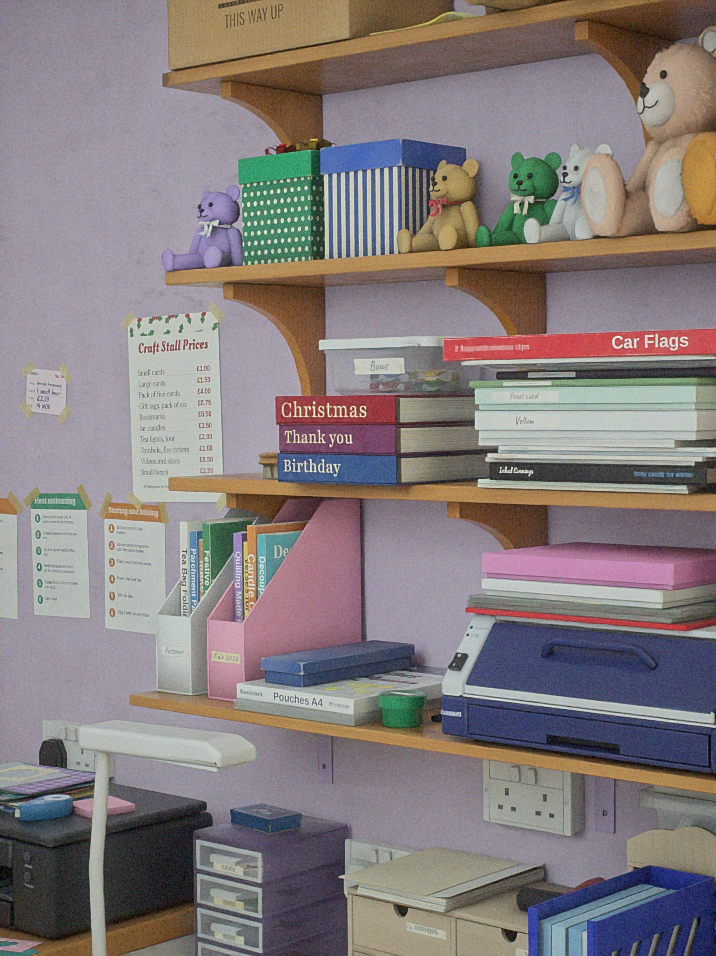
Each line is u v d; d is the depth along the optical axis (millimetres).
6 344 3269
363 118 2702
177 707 2573
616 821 2460
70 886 2635
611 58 2264
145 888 2741
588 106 2444
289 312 2708
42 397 3205
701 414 2090
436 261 2341
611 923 2049
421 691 2386
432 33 2330
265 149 2608
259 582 2589
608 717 2105
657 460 2121
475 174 2371
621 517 2435
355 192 2463
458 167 2382
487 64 2506
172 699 2593
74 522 3165
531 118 2505
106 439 3103
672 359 2087
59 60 3144
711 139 1996
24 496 3253
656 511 2400
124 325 3058
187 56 2613
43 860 2616
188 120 2943
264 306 2669
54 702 3221
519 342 2222
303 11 2467
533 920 2083
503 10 2297
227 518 2746
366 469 2383
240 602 2616
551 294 2495
